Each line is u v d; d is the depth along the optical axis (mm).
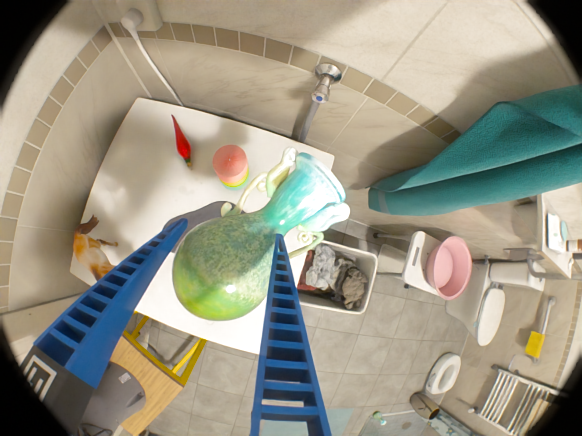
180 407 1020
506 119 208
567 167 141
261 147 487
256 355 1192
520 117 185
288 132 605
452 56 210
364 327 1349
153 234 415
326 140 588
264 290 140
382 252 1435
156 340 1075
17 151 169
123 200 407
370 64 294
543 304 904
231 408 1096
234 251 126
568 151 135
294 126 565
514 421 619
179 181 441
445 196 401
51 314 299
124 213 405
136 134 429
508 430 590
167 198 431
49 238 303
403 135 446
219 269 119
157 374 518
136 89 465
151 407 485
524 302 1090
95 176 436
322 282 1068
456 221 812
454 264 995
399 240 1479
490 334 1055
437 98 302
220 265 120
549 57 108
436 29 183
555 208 366
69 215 366
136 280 81
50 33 126
